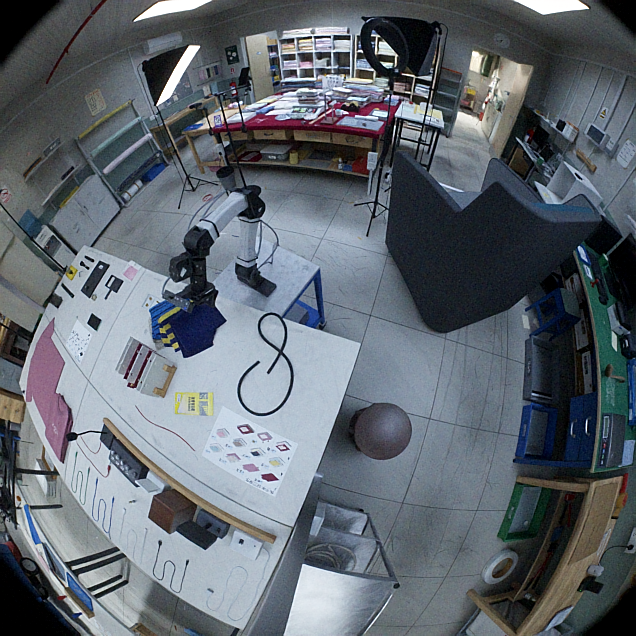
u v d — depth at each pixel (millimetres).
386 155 2760
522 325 1630
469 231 923
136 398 718
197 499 541
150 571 342
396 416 984
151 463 588
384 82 2711
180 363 793
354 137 1804
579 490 496
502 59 2591
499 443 1227
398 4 1343
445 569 807
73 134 1244
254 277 913
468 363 1516
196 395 736
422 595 703
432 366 1522
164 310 831
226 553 466
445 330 1545
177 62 955
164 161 3232
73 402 668
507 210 669
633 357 609
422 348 1584
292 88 2458
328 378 771
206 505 533
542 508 844
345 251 1981
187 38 1760
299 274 1027
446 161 2827
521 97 1639
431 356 1555
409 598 703
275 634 97
